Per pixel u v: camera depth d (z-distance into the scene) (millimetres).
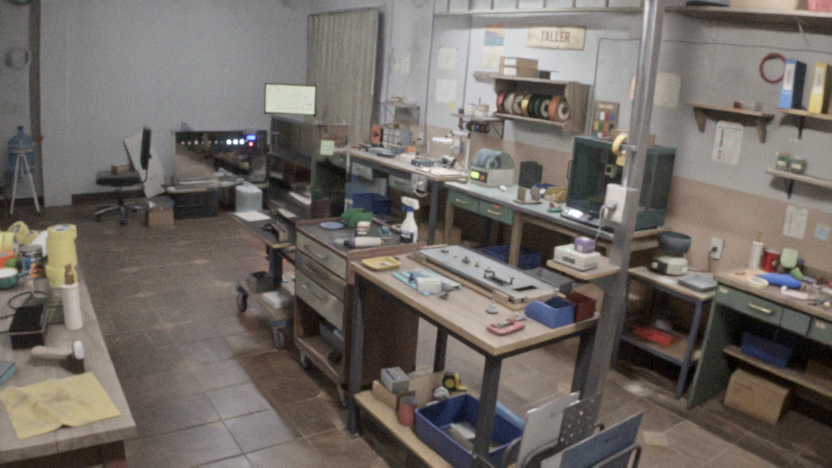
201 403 2779
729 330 3066
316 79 7137
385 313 2810
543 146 4442
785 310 2541
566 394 3151
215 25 6759
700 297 2972
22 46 5547
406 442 2274
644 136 1855
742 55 3108
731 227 3283
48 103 5789
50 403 1350
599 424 1963
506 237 4861
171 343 3347
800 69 2741
